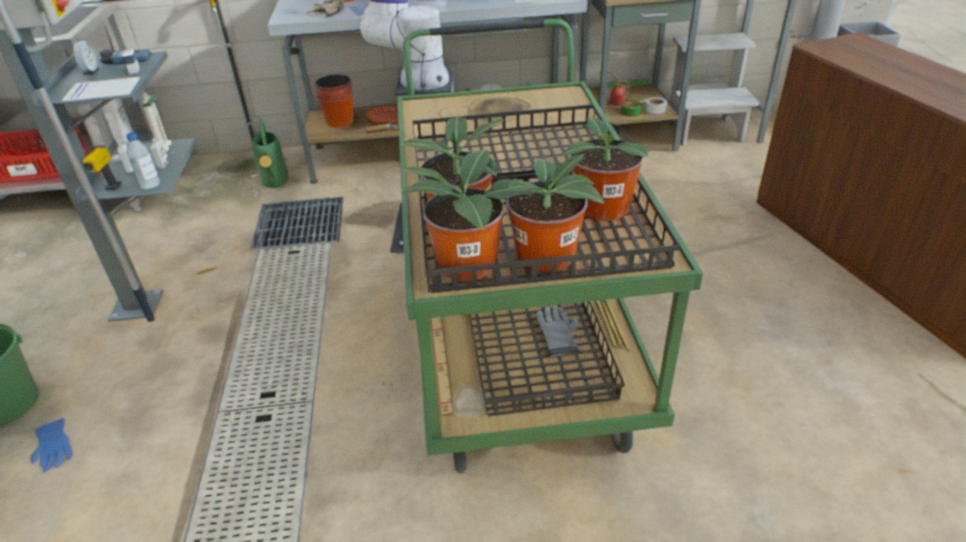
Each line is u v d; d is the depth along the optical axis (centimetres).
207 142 393.2
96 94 223.1
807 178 295.4
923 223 246.5
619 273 161.7
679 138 372.9
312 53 369.6
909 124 242.4
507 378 203.8
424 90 274.4
